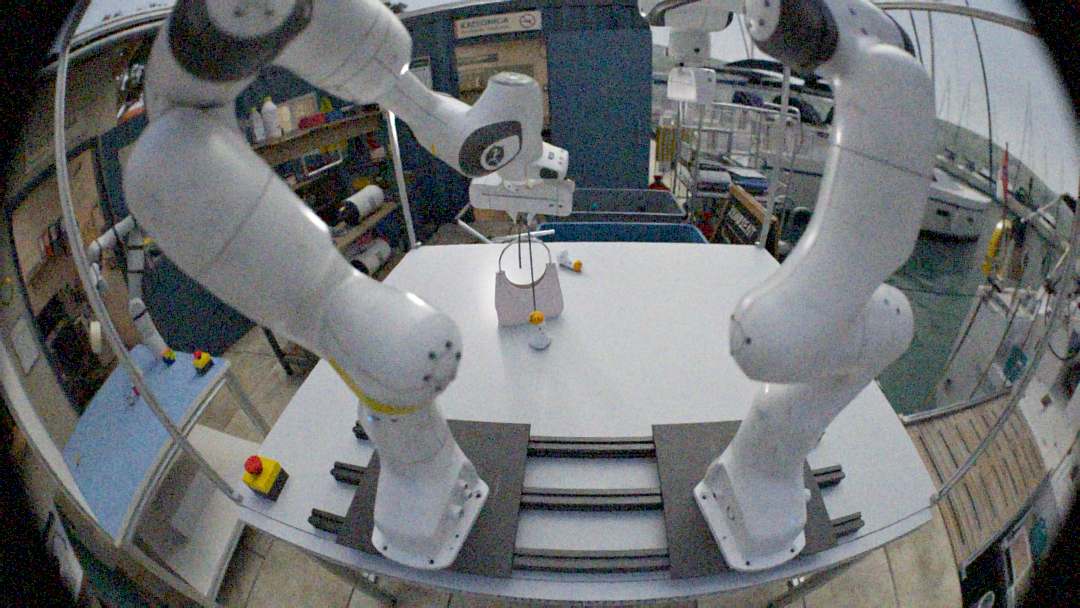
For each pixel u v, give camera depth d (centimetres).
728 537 43.7
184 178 14.7
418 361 29.8
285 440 65.5
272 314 24.3
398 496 44.0
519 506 52.5
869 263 23.7
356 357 30.1
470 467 51.8
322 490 56.3
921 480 44.0
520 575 45.5
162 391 90.7
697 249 136.1
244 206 19.1
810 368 29.0
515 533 48.5
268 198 21.1
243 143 19.7
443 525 45.4
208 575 71.8
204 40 10.3
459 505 50.0
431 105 48.7
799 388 37.6
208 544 83.5
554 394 77.7
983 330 169.7
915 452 50.0
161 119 12.7
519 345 92.4
